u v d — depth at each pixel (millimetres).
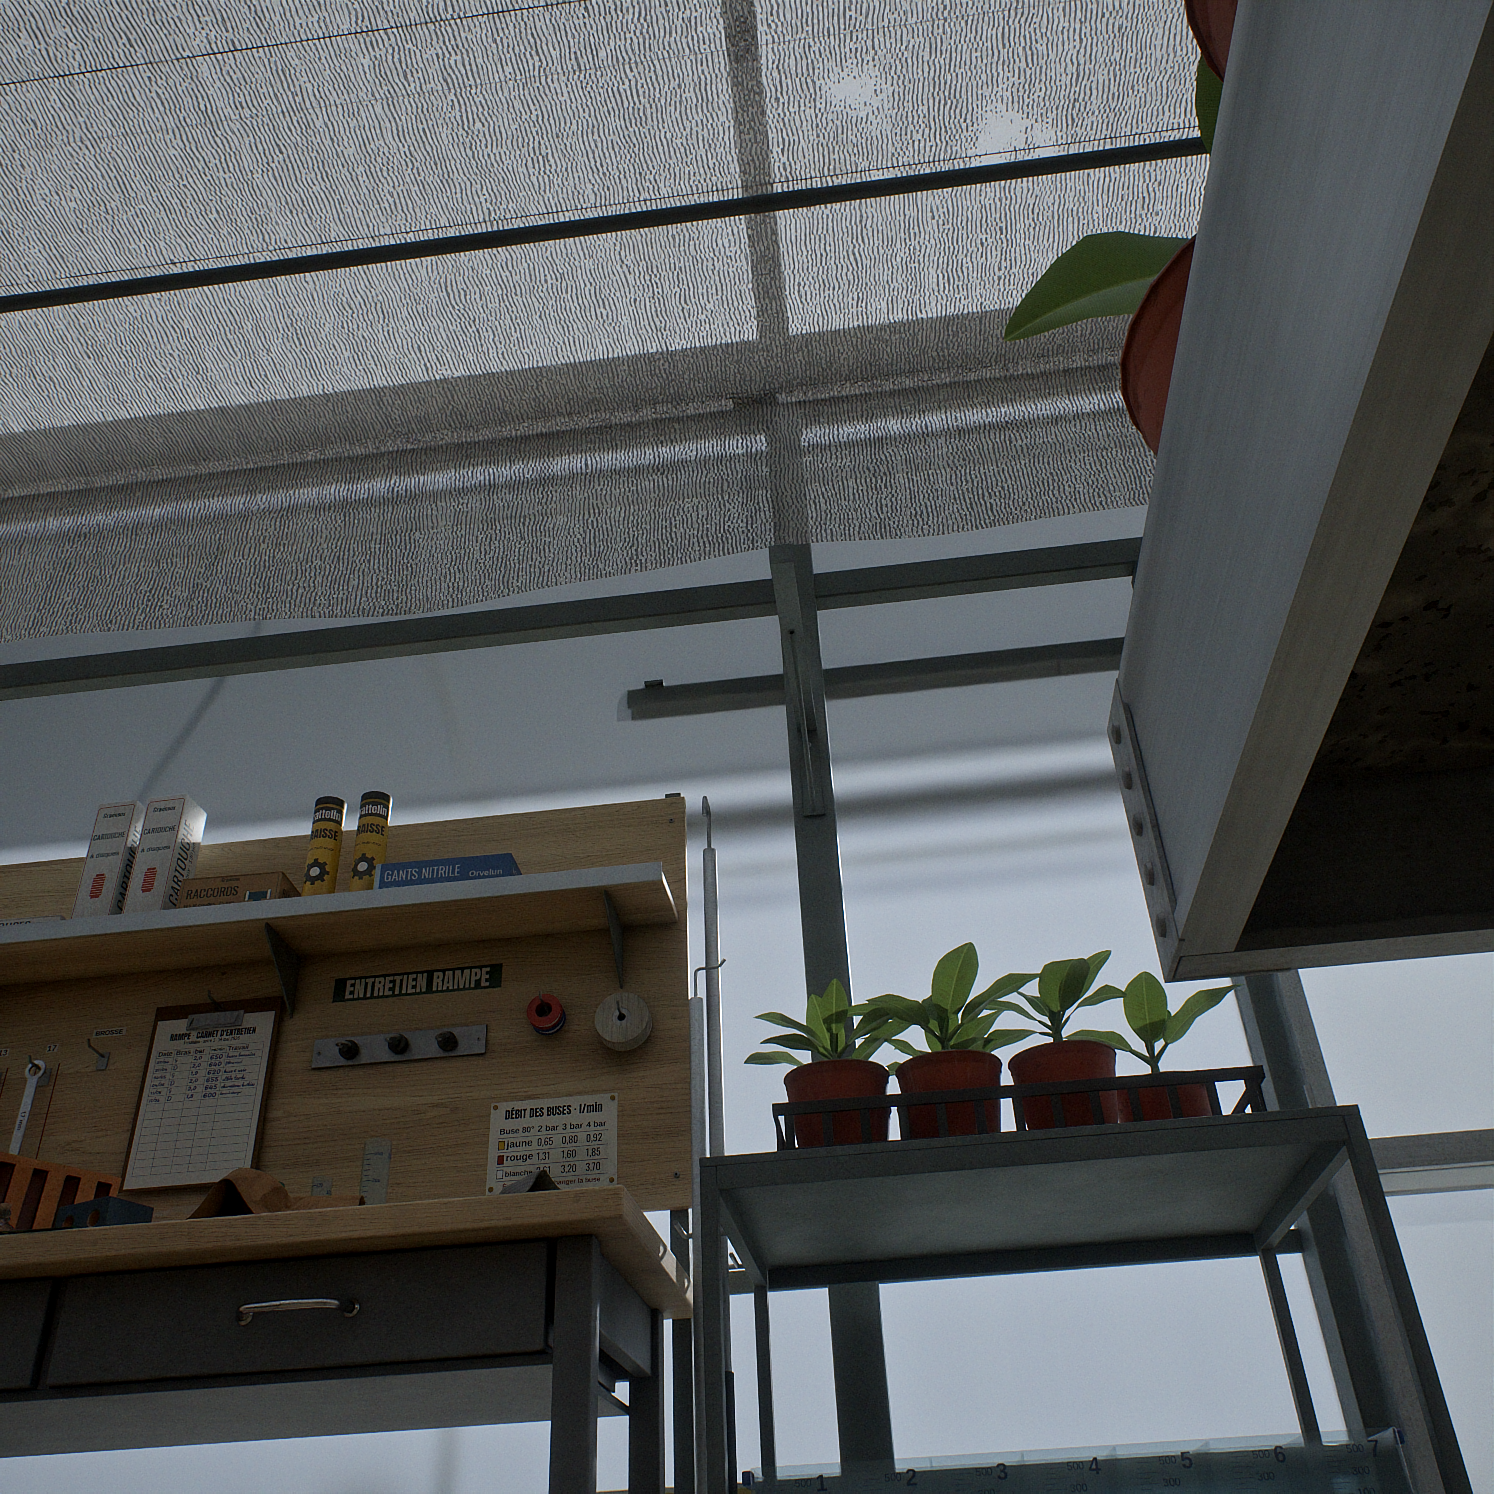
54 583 3037
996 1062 1742
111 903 2381
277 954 2330
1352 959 577
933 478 2908
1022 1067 1732
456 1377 1583
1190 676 500
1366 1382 1993
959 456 2929
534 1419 1889
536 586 2894
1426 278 284
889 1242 1980
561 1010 2271
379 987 2376
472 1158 2190
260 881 2368
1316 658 394
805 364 3026
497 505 3032
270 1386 1576
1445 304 289
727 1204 1689
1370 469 330
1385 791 617
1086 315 791
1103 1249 2047
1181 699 517
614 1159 2162
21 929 2328
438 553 2989
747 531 2875
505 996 2339
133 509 3149
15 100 2452
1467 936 563
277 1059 2325
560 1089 2236
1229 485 427
